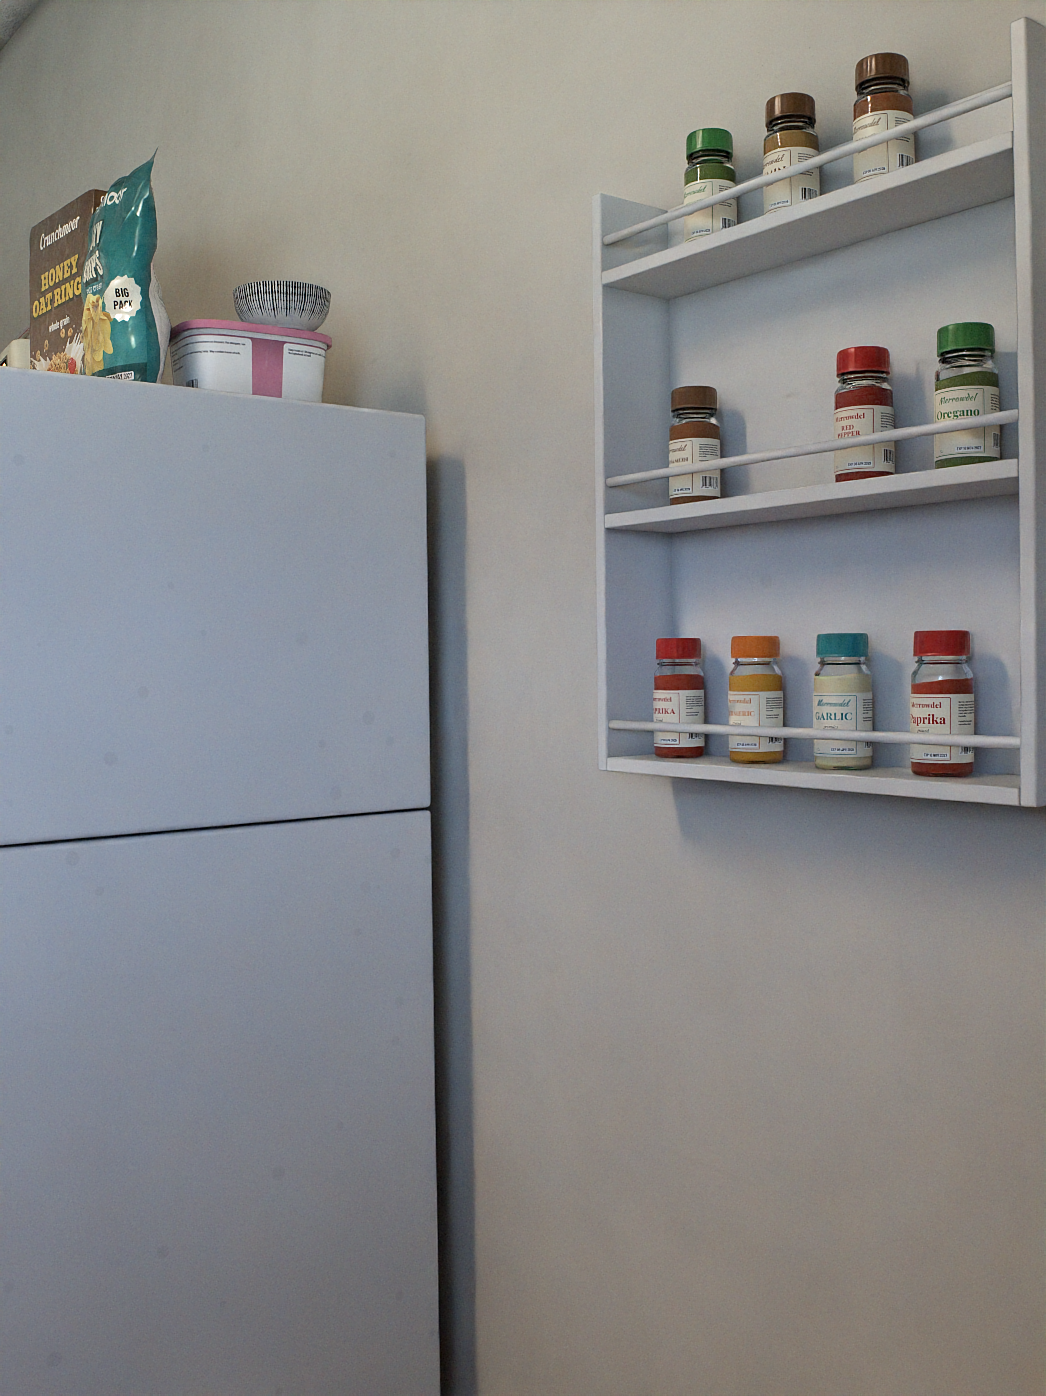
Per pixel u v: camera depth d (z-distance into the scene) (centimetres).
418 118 151.2
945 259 96.5
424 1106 143.0
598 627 115.8
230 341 137.7
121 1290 122.3
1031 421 82.7
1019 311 83.1
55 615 118.1
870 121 94.5
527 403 136.6
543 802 136.2
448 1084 151.2
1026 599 83.4
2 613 115.2
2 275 275.1
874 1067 104.1
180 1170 125.9
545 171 133.4
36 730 117.1
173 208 205.4
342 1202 136.9
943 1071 99.0
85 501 119.6
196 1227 126.9
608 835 128.4
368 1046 138.6
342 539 136.0
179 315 204.3
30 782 116.9
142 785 123.2
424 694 142.4
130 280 131.4
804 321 107.1
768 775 100.8
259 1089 130.9
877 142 91.7
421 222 151.2
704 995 118.7
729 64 113.3
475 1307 148.1
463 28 143.9
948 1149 98.8
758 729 101.9
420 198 151.2
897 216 96.4
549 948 136.0
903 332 99.7
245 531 129.3
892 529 101.0
